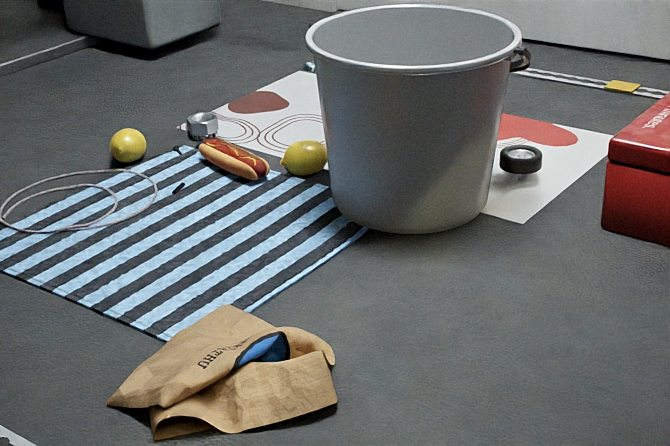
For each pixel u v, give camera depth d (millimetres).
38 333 1163
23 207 1459
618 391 1021
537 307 1163
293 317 1166
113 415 1022
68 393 1059
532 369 1058
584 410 997
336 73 1247
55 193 1497
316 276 1247
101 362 1105
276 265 1267
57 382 1077
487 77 1235
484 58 1207
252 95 1833
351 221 1365
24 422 1021
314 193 1448
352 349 1104
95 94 1873
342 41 1405
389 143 1254
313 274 1251
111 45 2139
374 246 1308
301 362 1006
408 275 1239
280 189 1465
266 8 2348
